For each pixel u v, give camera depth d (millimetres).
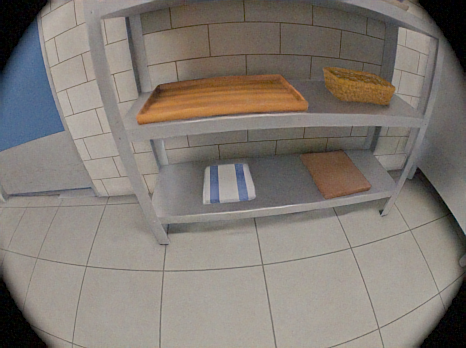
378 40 536
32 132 669
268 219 769
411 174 851
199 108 433
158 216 617
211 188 674
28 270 555
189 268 636
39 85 555
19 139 672
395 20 323
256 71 617
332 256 634
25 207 827
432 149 647
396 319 420
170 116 437
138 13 444
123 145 454
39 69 516
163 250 686
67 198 880
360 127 762
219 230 744
